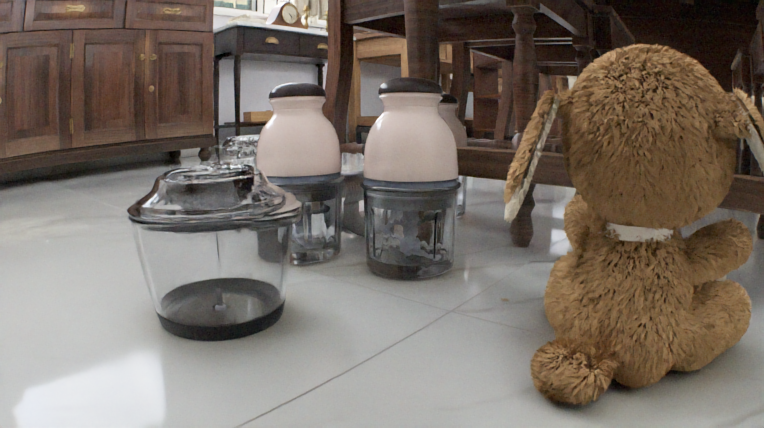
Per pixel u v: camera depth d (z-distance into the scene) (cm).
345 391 32.3
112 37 178.4
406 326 43.2
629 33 104.2
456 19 105.4
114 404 28.1
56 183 163.9
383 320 44.6
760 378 26.5
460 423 28.0
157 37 196.3
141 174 180.1
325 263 62.6
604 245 30.9
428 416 29.0
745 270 52.4
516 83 64.3
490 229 80.8
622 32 103.0
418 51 64.0
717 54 134.7
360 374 34.7
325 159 59.8
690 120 24.1
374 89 392.3
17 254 63.3
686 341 27.6
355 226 71.7
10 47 140.9
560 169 54.3
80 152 177.6
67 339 36.9
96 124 181.4
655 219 27.5
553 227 81.8
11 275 52.9
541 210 97.5
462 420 28.4
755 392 25.0
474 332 41.4
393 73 408.7
